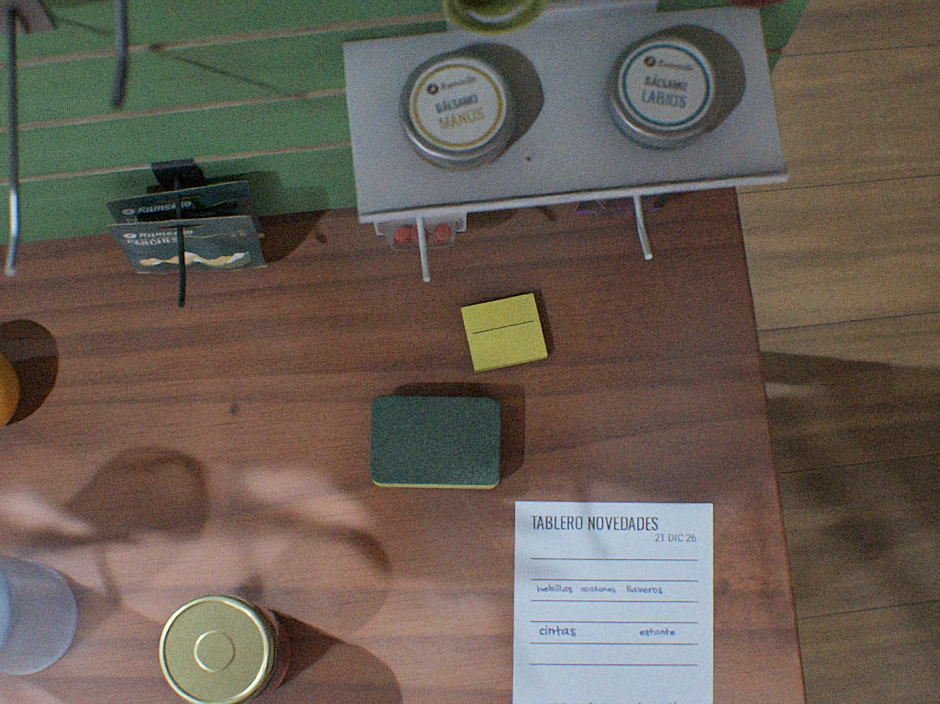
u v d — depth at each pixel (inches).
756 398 46.08
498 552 45.24
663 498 45.51
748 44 34.38
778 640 44.65
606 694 44.37
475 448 44.58
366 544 45.31
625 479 45.63
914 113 81.76
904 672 75.90
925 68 82.28
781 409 78.63
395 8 33.18
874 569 76.96
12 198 29.55
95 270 47.02
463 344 46.48
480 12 27.37
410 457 44.54
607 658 44.58
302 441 45.93
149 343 46.55
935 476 77.86
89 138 38.91
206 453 45.88
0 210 43.79
